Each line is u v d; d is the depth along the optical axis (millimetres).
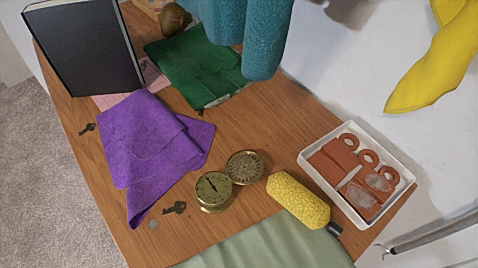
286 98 565
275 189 395
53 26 386
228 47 597
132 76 509
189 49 604
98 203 402
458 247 457
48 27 385
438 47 223
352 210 391
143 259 359
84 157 450
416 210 510
